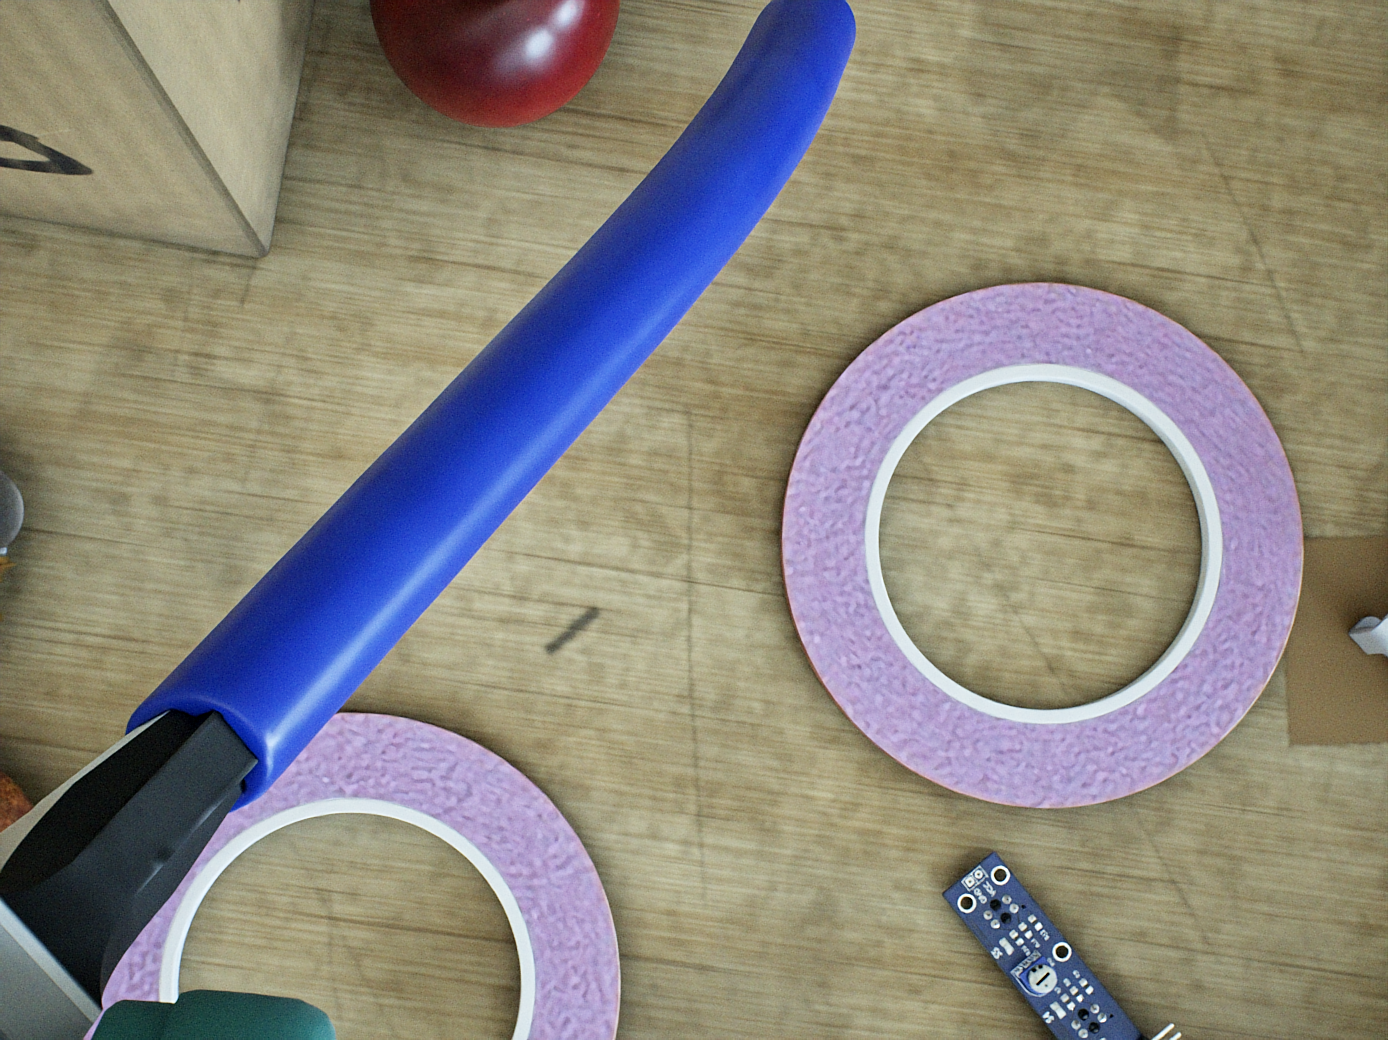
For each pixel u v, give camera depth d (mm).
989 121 540
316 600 128
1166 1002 522
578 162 534
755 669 525
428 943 515
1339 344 539
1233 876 526
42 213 512
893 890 522
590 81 536
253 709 123
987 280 537
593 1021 509
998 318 529
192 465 523
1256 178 542
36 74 387
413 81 496
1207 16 546
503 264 531
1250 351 538
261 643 125
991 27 543
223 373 525
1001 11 543
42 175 471
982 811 524
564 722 521
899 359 527
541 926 510
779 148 167
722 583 526
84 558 519
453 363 528
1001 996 521
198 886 507
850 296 534
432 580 134
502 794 513
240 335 526
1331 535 535
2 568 501
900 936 521
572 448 528
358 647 129
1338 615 533
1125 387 529
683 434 529
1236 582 526
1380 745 531
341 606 129
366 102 533
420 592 133
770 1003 518
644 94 537
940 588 529
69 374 523
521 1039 508
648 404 530
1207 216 541
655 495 528
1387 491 537
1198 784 528
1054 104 542
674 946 518
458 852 517
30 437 521
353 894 515
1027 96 541
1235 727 529
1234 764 529
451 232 531
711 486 528
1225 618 525
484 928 516
